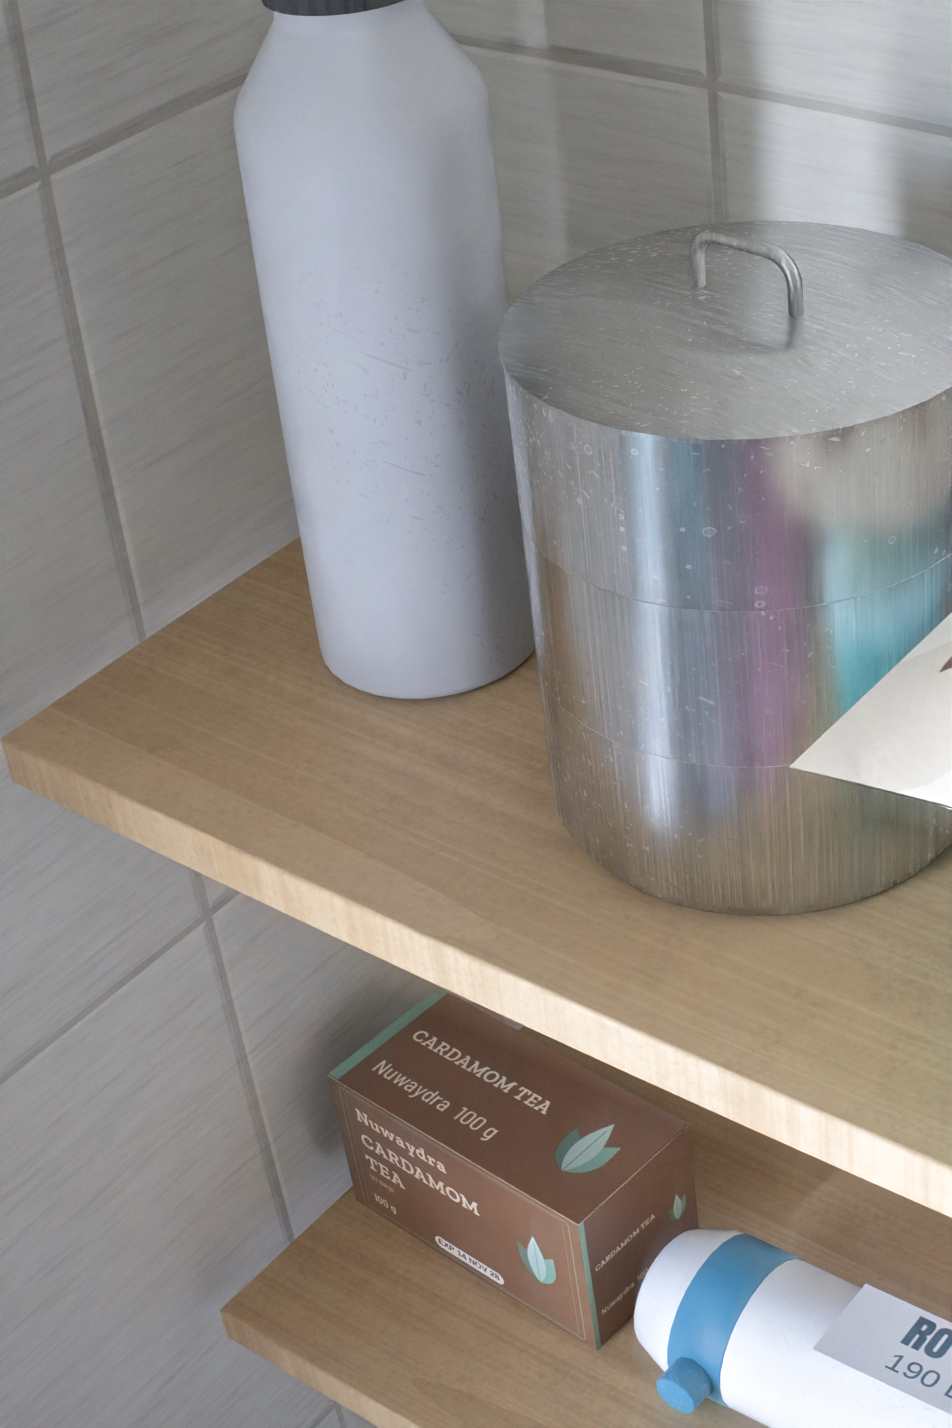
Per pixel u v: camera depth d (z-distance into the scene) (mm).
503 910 640
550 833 668
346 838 669
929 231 700
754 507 553
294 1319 901
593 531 572
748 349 567
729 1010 604
